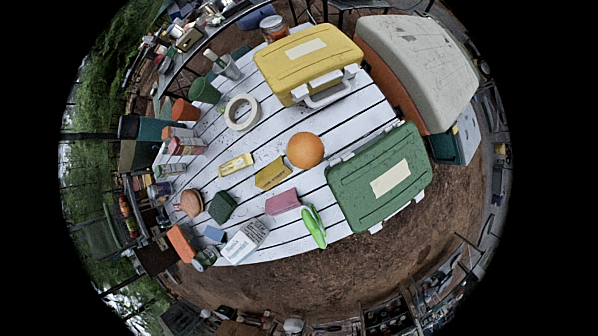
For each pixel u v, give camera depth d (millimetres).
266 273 1200
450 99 122
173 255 1061
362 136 263
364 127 260
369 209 186
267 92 309
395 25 136
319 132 286
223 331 764
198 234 417
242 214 349
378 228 193
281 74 205
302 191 304
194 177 391
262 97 313
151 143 677
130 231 293
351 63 188
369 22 162
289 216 315
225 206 324
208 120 361
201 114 369
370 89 246
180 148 268
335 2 415
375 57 244
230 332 765
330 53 180
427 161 150
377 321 510
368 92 249
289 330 866
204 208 389
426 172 150
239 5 304
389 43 163
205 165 374
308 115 290
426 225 736
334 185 199
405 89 225
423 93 165
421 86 160
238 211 352
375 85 241
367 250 921
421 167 155
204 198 385
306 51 192
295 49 197
